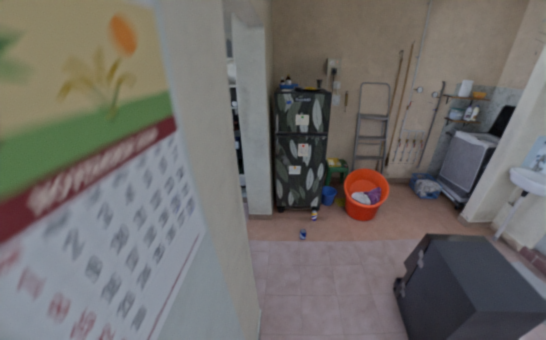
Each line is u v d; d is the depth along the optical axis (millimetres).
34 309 112
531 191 1515
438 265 1048
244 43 1503
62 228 136
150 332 229
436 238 1152
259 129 1861
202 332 411
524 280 845
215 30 478
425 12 1992
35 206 118
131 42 202
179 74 328
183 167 337
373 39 2174
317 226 2305
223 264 583
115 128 190
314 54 2294
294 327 1347
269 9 1767
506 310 731
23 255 109
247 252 951
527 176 1676
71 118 143
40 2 112
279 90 1952
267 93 1776
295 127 1935
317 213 2510
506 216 1962
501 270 909
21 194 110
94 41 158
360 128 2729
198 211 396
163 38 274
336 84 2421
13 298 102
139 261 222
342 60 2312
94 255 163
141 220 230
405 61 2269
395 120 2647
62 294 132
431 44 2152
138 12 207
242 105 1754
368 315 1401
